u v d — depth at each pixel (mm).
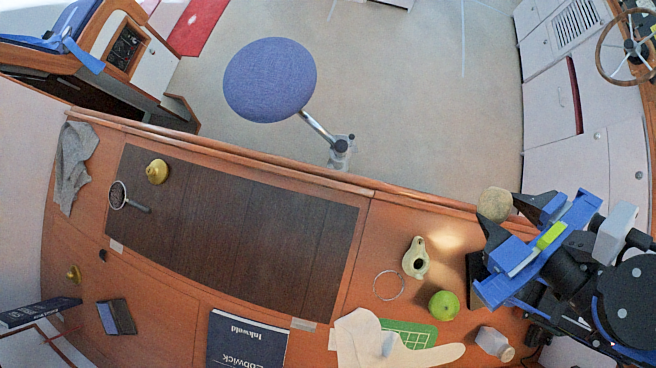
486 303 166
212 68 1414
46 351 269
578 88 883
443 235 437
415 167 1313
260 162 436
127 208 438
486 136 1347
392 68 1412
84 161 457
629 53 456
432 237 436
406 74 1406
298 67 752
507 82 1415
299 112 884
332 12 1485
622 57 541
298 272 424
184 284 417
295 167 458
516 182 1301
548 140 1078
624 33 491
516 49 1470
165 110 1453
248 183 450
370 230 439
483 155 1327
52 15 610
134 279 414
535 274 154
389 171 1309
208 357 373
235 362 373
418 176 1305
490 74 1422
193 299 412
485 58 1443
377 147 1330
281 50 755
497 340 340
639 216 441
